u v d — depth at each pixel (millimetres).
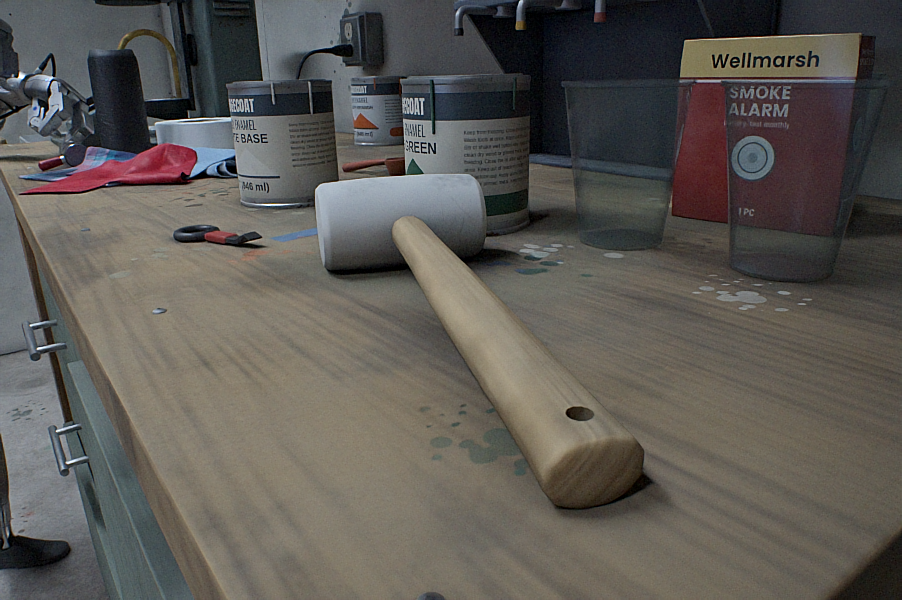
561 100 988
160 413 270
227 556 187
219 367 312
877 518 195
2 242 2584
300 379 297
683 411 260
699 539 189
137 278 457
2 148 1499
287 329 357
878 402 262
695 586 172
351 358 318
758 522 195
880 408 258
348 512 206
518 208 556
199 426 259
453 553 187
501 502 209
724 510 201
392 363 311
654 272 439
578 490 199
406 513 205
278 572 181
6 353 2687
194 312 387
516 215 556
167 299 411
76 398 593
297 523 201
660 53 834
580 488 199
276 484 221
